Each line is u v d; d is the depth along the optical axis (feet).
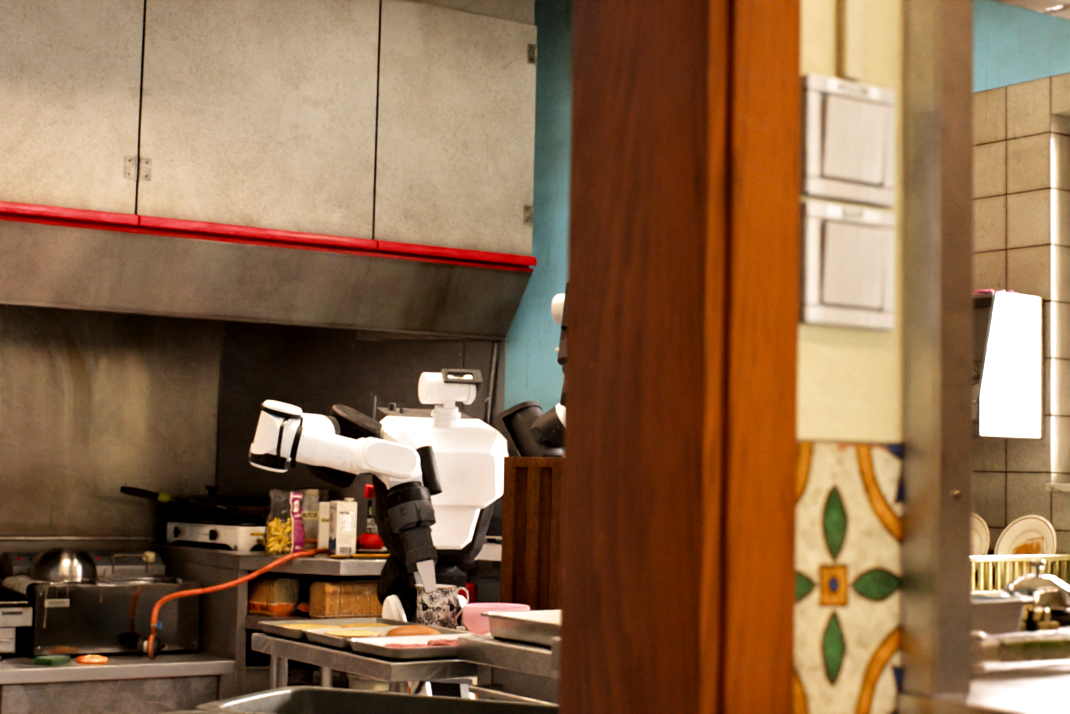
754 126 3.766
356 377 19.018
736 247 3.721
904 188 4.063
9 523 18.169
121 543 18.785
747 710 3.674
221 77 16.133
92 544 18.604
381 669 9.209
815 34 3.936
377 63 17.070
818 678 3.844
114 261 15.614
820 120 3.919
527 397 18.338
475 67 17.706
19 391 18.298
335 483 12.001
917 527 3.965
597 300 4.030
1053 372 14.807
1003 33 15.450
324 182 16.680
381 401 18.896
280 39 16.492
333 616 16.648
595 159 4.070
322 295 16.857
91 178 15.386
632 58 3.974
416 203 17.239
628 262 3.940
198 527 18.484
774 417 3.756
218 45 16.131
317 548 18.202
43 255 15.253
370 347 18.990
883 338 4.007
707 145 3.732
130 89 15.629
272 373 19.366
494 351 18.419
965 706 3.798
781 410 3.769
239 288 16.372
